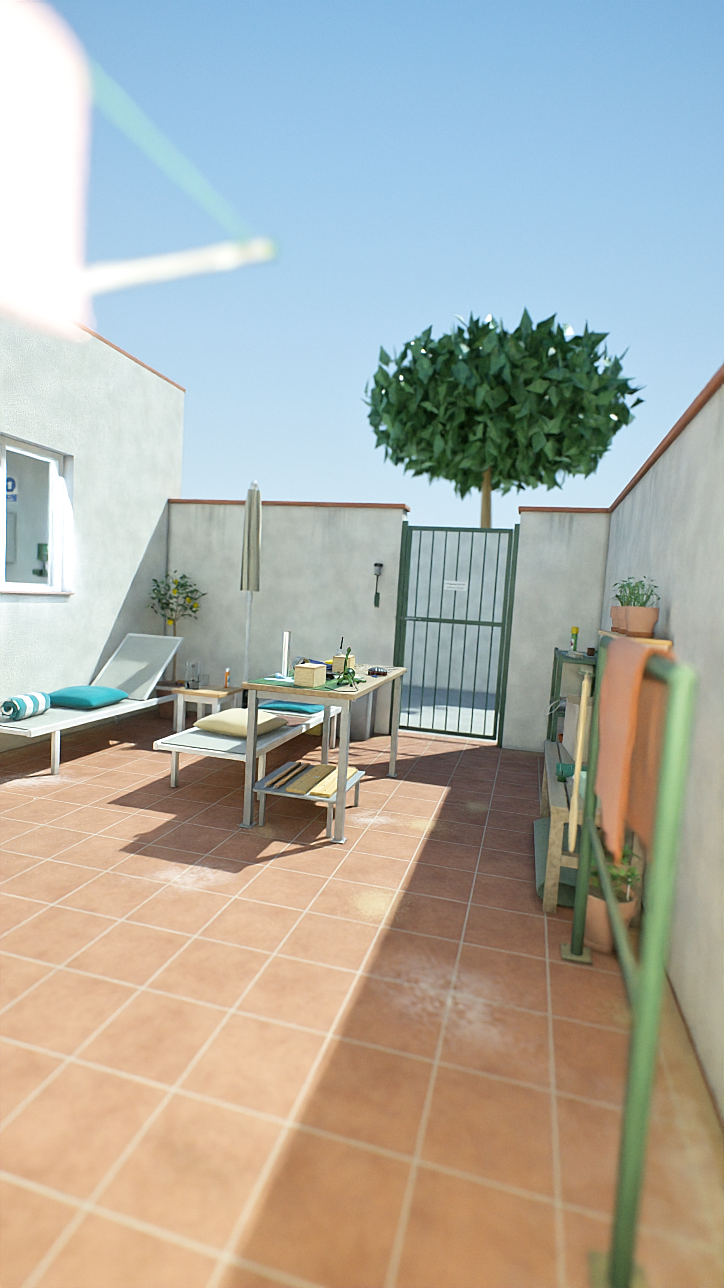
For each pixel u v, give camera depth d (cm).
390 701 544.0
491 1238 118.3
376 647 543.7
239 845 291.8
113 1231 115.3
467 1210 123.4
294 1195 124.3
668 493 274.9
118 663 501.3
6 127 39.2
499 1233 119.3
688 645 218.8
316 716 447.7
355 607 546.2
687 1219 124.3
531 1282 111.0
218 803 346.7
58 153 42.5
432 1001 187.0
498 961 210.1
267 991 187.0
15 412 409.0
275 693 306.7
